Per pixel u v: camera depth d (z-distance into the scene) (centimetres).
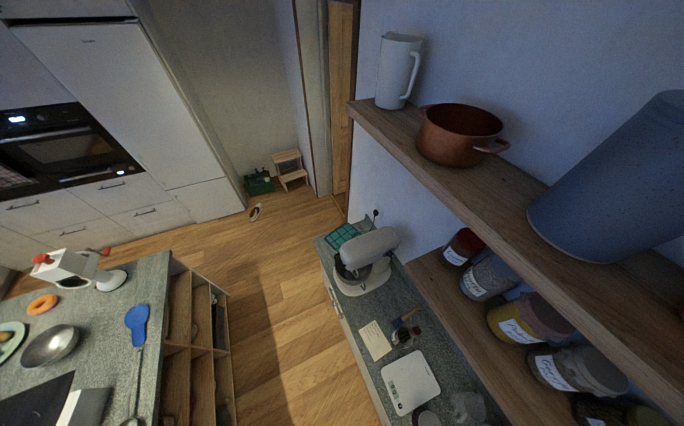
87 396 74.0
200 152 187.0
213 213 243.0
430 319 101.5
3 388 81.6
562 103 36.5
